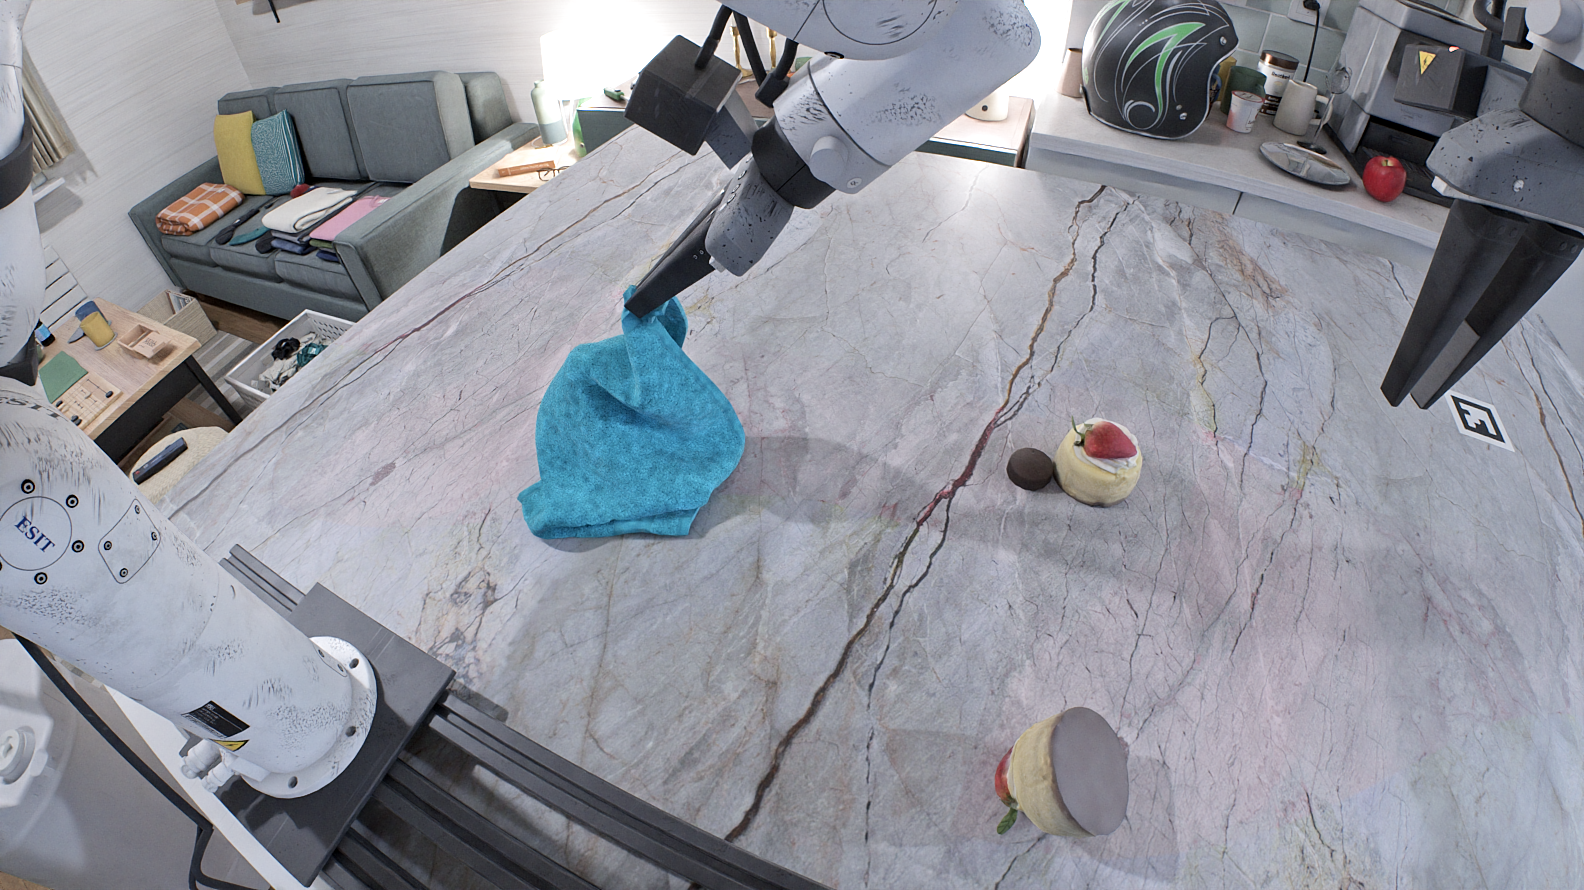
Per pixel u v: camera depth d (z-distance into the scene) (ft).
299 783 1.156
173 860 2.507
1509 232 0.653
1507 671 1.269
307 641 1.228
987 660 1.487
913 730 1.382
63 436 0.661
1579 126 0.504
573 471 1.805
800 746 1.370
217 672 0.937
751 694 1.459
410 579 1.703
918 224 2.952
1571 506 1.607
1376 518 1.673
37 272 0.607
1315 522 1.685
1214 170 3.118
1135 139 3.372
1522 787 1.054
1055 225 2.928
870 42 0.717
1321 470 1.821
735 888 1.089
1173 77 3.035
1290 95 3.483
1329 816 1.131
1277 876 1.068
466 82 6.425
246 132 7.222
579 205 3.277
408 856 1.193
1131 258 2.714
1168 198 3.402
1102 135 3.401
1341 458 1.850
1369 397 2.045
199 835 1.050
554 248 2.963
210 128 8.126
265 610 1.108
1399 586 1.504
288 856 1.072
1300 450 1.885
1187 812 1.194
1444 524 1.629
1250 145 3.396
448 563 1.739
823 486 1.885
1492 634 1.352
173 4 6.808
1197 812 1.191
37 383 0.812
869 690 1.454
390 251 5.640
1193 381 2.135
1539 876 0.900
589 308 2.584
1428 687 1.290
